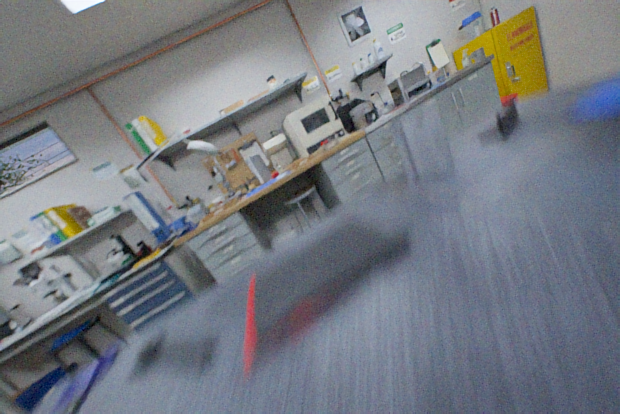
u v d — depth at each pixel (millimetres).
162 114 2071
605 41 2035
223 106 2185
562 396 104
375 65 2316
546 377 112
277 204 2455
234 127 2242
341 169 1832
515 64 2347
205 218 1638
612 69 2085
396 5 2430
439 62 2621
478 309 157
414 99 1931
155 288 1648
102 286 1543
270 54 2207
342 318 212
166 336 366
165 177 2167
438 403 124
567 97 400
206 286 1973
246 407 181
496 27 2213
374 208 398
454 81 1915
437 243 237
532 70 2415
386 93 2577
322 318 225
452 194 306
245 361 226
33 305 2082
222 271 1735
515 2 2403
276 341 224
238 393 196
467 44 2495
